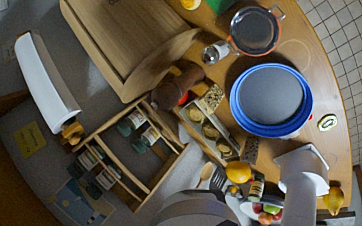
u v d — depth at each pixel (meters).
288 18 0.165
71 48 0.361
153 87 0.447
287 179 0.255
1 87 0.190
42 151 0.229
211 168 0.431
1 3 0.187
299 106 0.228
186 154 0.475
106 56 0.246
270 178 0.388
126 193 0.308
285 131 0.259
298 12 0.149
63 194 0.222
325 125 0.202
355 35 0.397
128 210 0.296
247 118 0.316
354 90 0.542
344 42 0.473
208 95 0.287
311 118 0.212
